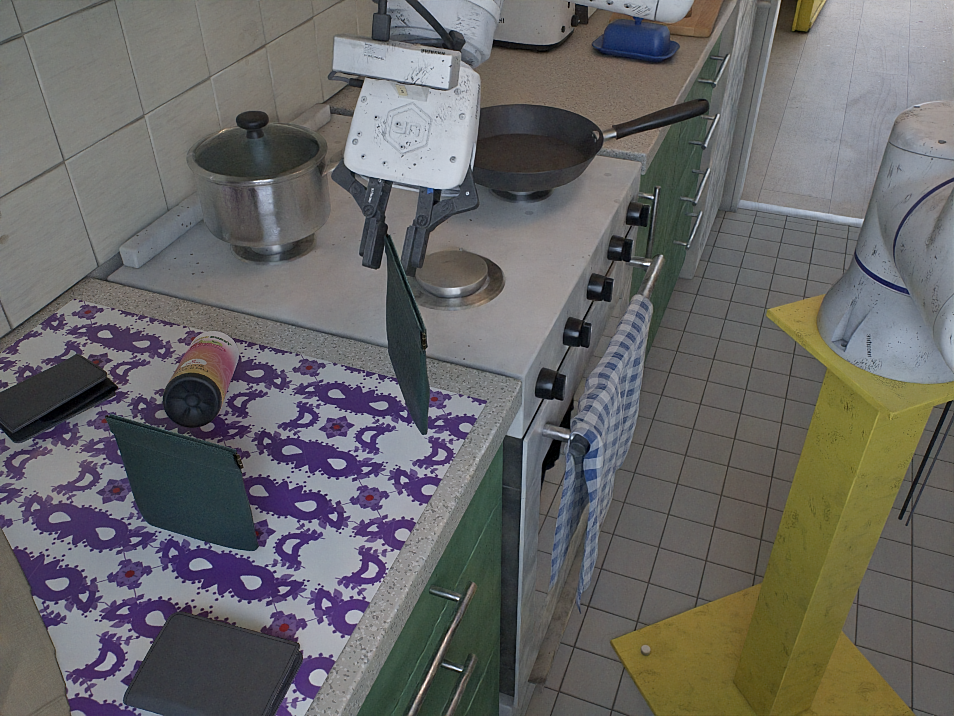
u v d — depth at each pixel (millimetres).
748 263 2870
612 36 1788
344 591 757
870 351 1067
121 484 858
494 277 1156
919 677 1695
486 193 1350
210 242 1238
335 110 1609
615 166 1421
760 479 2106
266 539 803
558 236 1247
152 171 1225
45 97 1030
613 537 1967
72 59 1054
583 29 1937
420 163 705
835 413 1213
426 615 908
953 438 2215
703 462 2152
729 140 2845
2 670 697
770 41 2791
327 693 684
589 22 1975
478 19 698
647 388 2374
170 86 1222
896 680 1689
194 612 741
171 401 818
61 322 1072
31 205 1044
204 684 668
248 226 1124
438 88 634
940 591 1851
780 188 3281
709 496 2063
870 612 1810
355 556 787
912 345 1043
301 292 1137
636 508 2035
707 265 2863
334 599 750
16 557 789
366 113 713
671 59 1786
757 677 1583
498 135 1406
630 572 1891
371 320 1087
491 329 1071
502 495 1156
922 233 903
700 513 2022
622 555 1927
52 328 1063
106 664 703
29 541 803
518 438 1083
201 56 1269
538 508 1222
